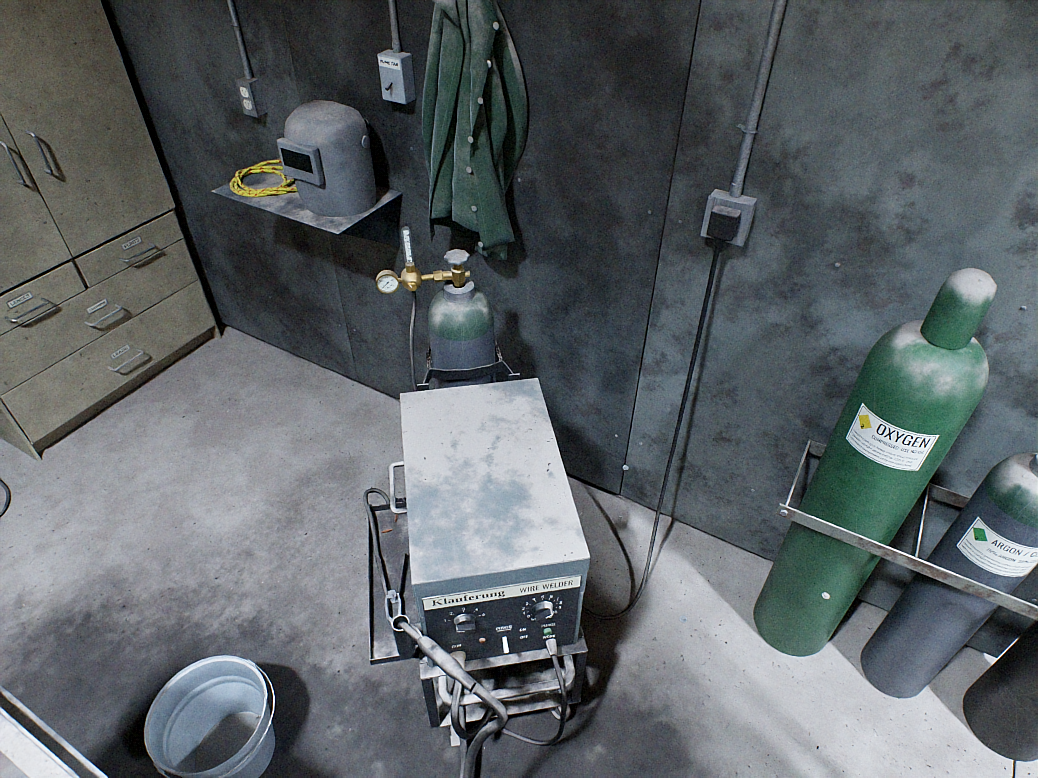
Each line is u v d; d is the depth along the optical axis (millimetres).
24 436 2531
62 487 2522
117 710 1925
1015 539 1456
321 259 2539
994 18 1176
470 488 1519
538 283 2063
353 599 2188
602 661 2040
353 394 2908
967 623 1668
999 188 1318
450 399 1734
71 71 2231
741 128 1479
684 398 1894
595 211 1812
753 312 1749
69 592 2201
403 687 1979
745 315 1766
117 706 1933
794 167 1488
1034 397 1516
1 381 2376
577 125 1692
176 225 2763
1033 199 1301
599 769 1818
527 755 1843
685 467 2207
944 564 1633
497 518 1458
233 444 2688
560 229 1904
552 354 2213
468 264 2167
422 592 1368
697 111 1523
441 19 1582
